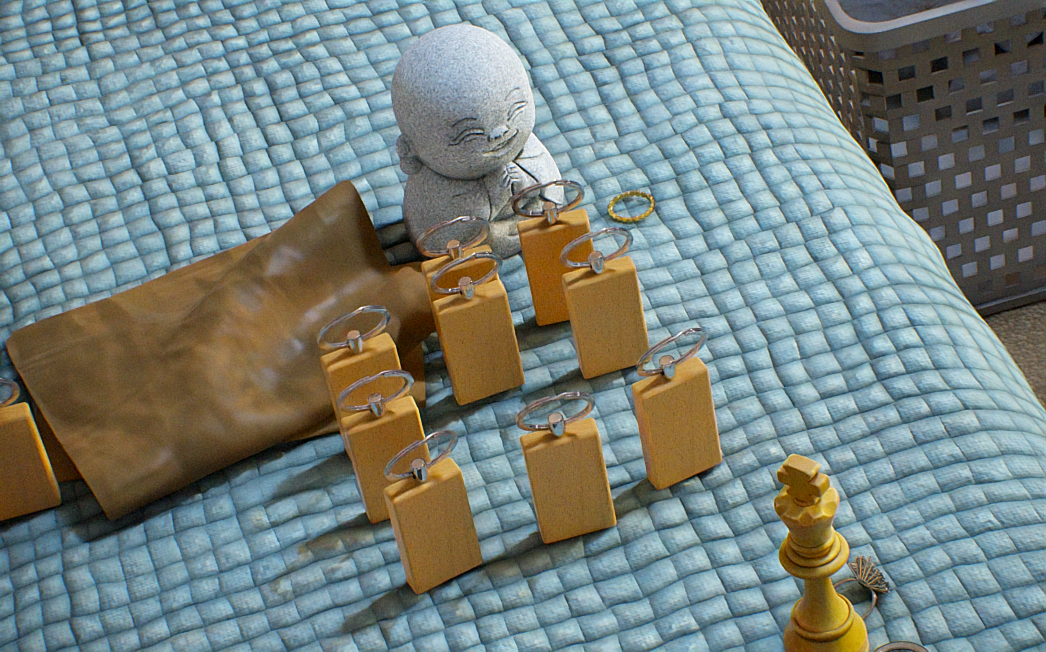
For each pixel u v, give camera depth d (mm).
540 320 1169
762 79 1292
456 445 1125
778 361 1134
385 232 1240
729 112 1266
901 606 1019
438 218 1194
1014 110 1993
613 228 1089
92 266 1256
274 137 1309
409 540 1044
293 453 1137
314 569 1083
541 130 1282
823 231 1191
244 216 1269
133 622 1079
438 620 1051
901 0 2373
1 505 1128
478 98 1157
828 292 1161
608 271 1114
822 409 1109
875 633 1010
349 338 1093
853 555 1044
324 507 1111
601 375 1144
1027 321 2110
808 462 946
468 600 1057
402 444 1077
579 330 1125
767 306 1160
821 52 2071
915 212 2222
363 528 1097
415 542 1046
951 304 1160
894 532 1050
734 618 1031
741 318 1156
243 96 1338
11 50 1398
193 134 1319
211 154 1305
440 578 1062
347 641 1050
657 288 1179
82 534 1121
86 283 1247
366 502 1089
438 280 1130
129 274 1248
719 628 1028
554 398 1016
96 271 1253
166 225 1271
